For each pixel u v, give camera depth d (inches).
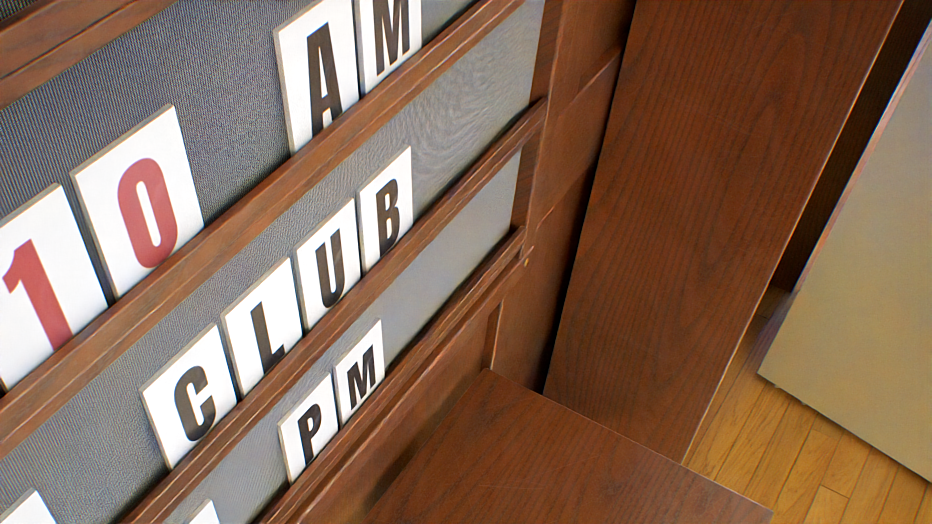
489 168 23.06
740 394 75.32
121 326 13.37
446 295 26.33
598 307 41.19
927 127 55.18
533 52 23.51
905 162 57.31
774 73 29.78
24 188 11.38
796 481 70.01
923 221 58.56
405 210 20.71
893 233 60.47
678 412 42.70
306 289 18.48
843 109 29.28
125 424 15.58
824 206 75.34
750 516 31.55
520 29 22.14
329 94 15.85
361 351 22.50
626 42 32.05
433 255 24.05
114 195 12.56
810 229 77.42
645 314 39.86
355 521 32.89
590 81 31.38
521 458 32.96
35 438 13.75
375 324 22.56
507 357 38.71
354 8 15.72
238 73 13.88
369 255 20.14
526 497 31.93
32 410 12.55
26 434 12.67
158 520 16.92
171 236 13.89
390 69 17.17
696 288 37.34
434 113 20.24
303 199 17.17
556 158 31.88
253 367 17.99
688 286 37.51
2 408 12.08
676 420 43.14
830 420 73.72
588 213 37.98
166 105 12.84
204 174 14.30
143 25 11.82
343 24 15.37
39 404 12.62
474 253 26.72
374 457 31.44
